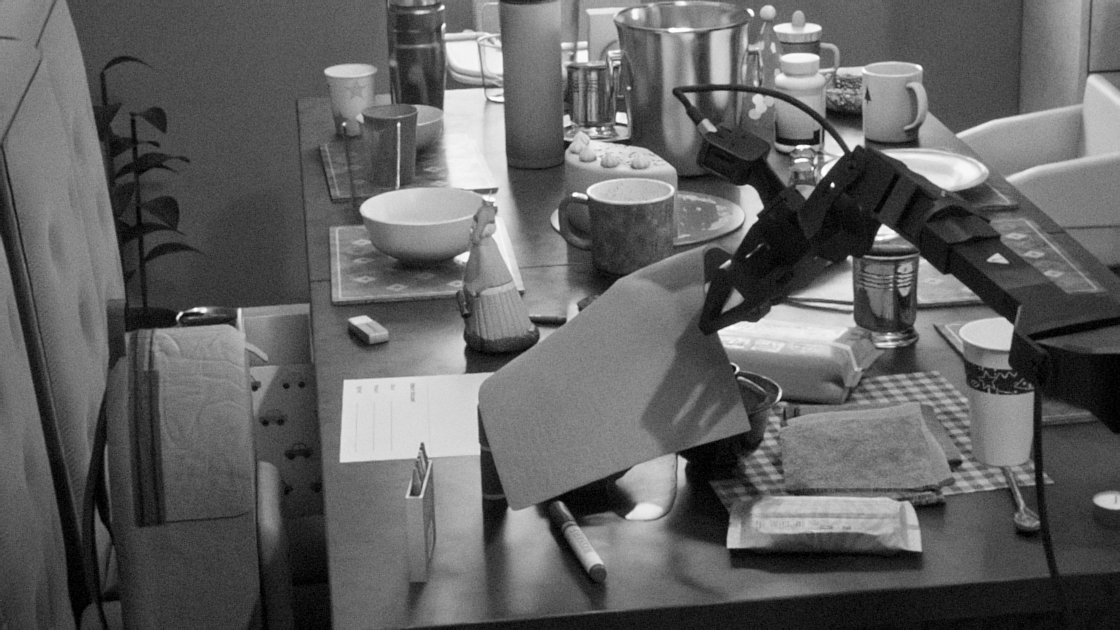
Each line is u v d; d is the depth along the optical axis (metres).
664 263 1.951
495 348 2.400
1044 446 2.134
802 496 2.020
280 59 4.495
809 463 2.059
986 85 4.689
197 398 2.159
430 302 2.578
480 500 2.054
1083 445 2.134
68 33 3.094
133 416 2.146
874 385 2.293
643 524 1.996
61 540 2.422
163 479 2.138
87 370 2.636
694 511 2.018
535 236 2.802
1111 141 3.507
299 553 2.619
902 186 1.738
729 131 1.861
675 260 1.948
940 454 2.078
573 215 2.812
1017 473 2.074
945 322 2.465
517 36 3.034
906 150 3.038
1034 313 1.578
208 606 2.177
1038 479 1.688
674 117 2.997
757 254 1.856
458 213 2.750
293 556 2.614
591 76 3.151
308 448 2.674
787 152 3.125
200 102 4.503
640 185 2.681
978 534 1.957
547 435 1.927
